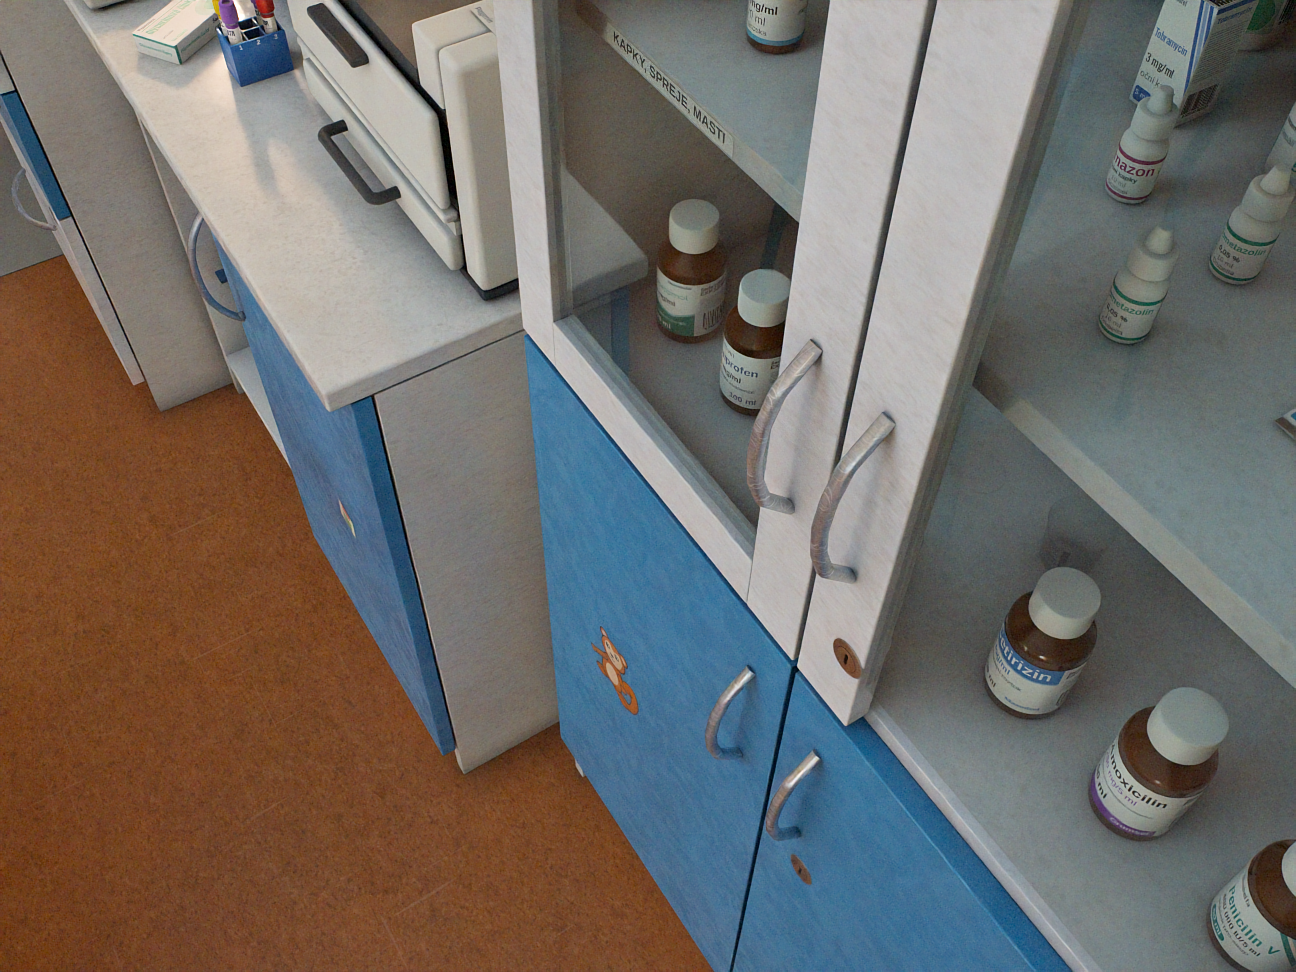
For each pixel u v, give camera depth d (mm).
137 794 1567
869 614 672
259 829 1542
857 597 676
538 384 995
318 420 1218
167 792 1569
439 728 1476
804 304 593
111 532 1810
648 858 1383
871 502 618
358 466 1127
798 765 825
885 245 526
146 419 1942
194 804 1560
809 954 1025
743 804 1005
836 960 972
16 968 1436
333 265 1086
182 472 1880
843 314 567
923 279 505
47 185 1598
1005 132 430
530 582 1363
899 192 494
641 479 890
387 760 1601
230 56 1221
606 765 1365
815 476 658
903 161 484
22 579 1759
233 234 1108
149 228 1719
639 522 929
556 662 1359
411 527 1177
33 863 1511
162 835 1535
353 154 1179
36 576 1762
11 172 2295
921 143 470
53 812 1551
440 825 1549
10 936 1458
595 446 941
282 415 1447
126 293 1770
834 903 919
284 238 1106
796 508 693
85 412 1949
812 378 616
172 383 1925
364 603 1548
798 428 651
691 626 928
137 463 1889
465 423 1117
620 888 1505
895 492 595
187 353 1902
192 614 1729
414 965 1446
